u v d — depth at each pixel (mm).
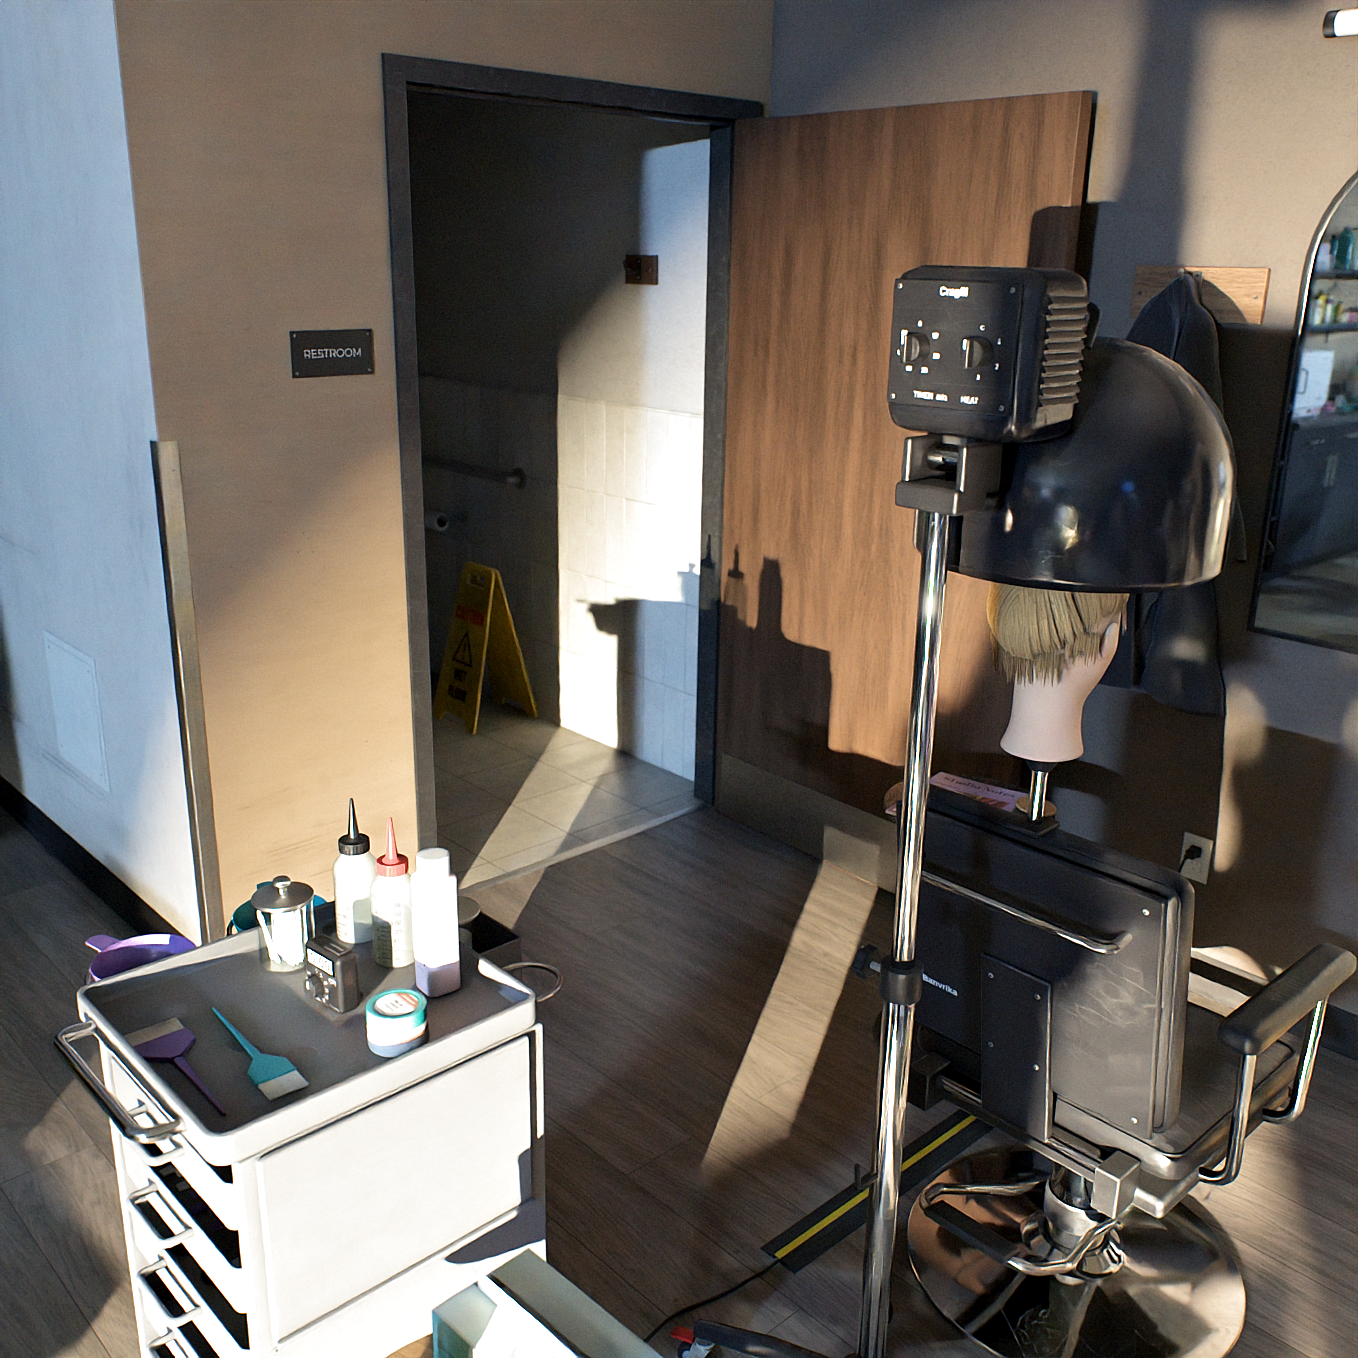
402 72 2884
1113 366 1574
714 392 3893
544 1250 1675
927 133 3110
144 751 3143
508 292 4682
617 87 3281
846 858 3775
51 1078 2807
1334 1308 2256
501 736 4831
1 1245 2338
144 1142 1322
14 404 3336
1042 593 1685
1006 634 1725
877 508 3443
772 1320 2207
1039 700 1775
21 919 3462
